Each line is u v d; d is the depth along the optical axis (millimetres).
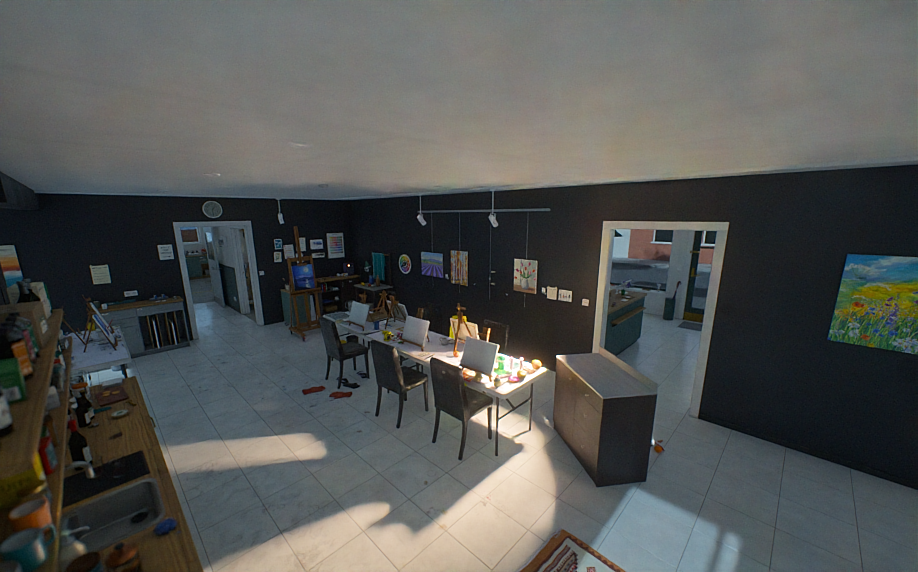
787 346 3540
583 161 2520
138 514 1930
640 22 682
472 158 2341
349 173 3133
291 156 2202
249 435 3939
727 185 3664
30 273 5387
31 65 852
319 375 5397
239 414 4356
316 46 768
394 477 3292
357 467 3426
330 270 8784
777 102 1190
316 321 7353
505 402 4582
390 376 4010
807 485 3155
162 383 5181
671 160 2507
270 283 7839
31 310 1824
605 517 2841
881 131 1641
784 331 3537
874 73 945
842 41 765
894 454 3157
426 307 5722
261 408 4488
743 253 3662
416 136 1665
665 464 3432
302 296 7509
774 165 2828
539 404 4528
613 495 3061
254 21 667
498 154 2191
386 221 7861
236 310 9057
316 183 4098
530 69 900
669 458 3515
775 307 3556
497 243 5834
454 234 6480
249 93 1060
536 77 953
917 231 2875
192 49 777
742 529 2724
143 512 1966
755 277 3626
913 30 721
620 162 2586
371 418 4248
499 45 770
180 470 3405
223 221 7027
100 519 1871
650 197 4173
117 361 4129
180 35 716
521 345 5826
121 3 607
